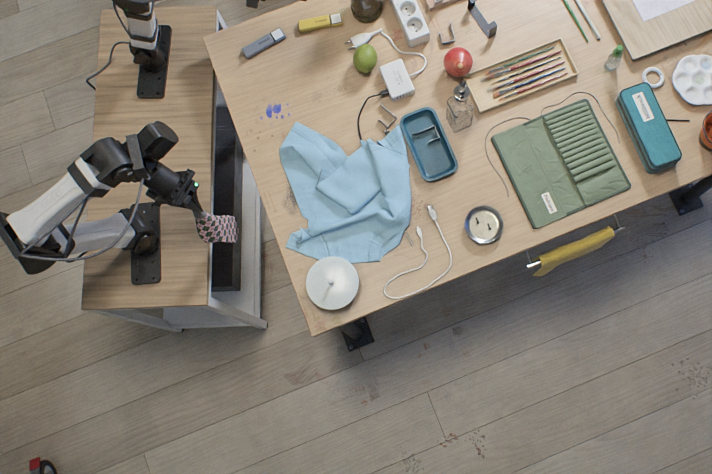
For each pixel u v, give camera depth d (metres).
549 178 1.717
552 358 2.353
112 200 1.798
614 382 2.333
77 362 2.378
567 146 1.723
